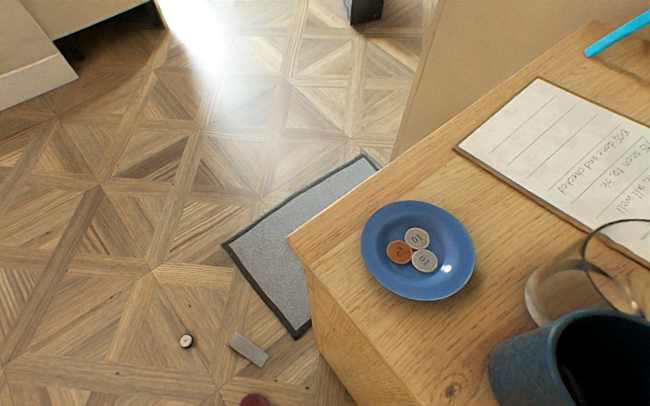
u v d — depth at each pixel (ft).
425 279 1.106
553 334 0.712
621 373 0.828
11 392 3.490
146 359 3.529
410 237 1.176
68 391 3.451
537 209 1.220
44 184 4.638
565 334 0.863
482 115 1.430
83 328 3.720
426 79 2.663
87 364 3.551
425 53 2.550
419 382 0.991
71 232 4.276
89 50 5.863
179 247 4.089
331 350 2.466
